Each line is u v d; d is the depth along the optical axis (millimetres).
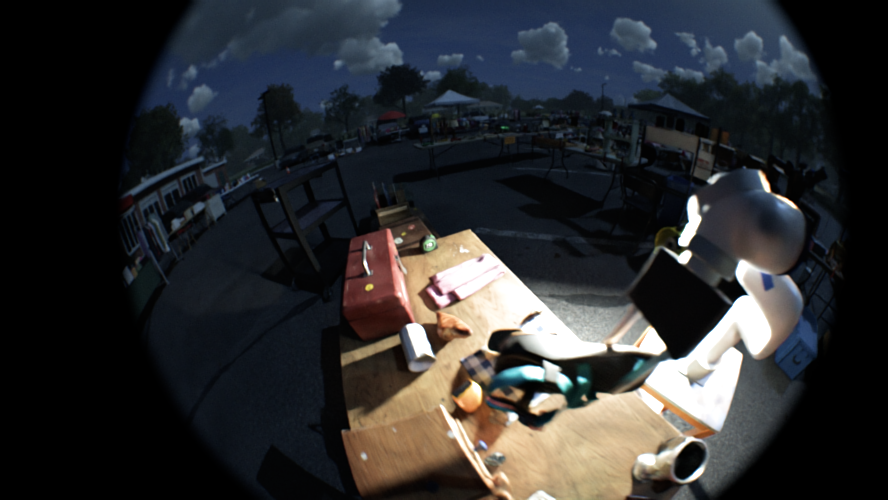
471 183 3875
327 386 819
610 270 1657
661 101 7075
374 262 580
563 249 1992
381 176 4916
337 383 857
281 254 1400
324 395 759
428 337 511
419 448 179
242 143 39367
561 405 325
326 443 490
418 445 183
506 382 182
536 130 4915
